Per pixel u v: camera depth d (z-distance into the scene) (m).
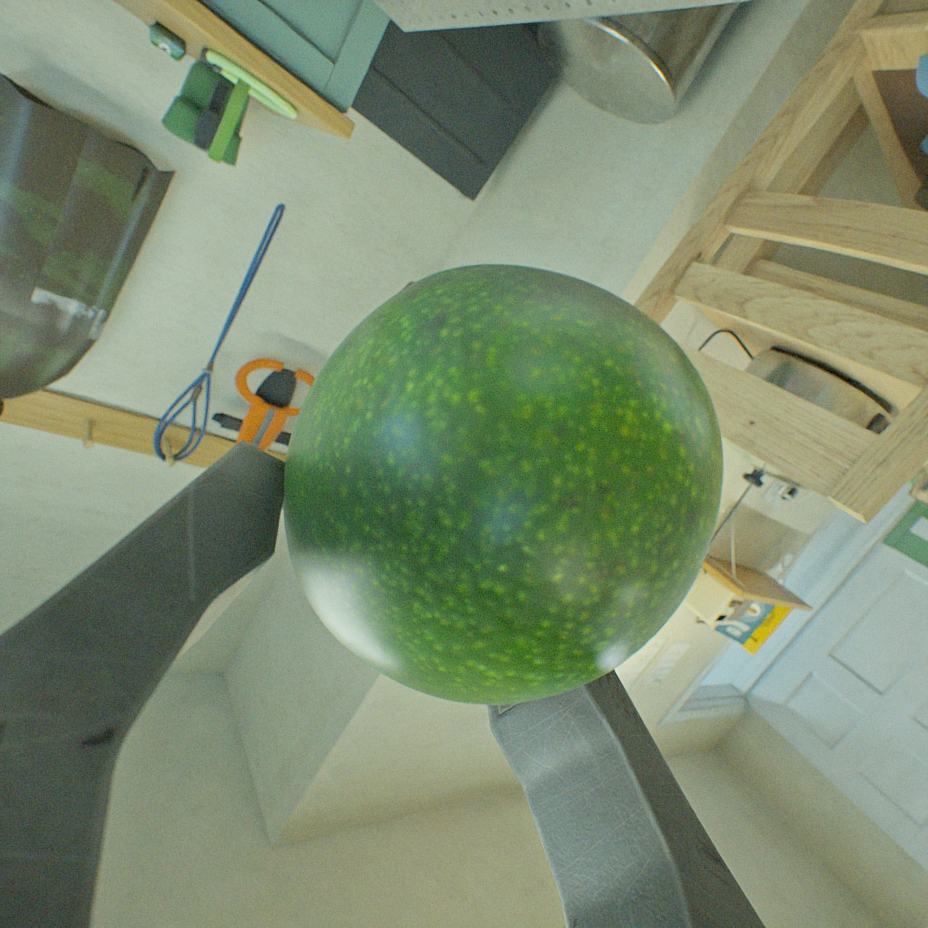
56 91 0.995
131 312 1.213
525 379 0.067
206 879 1.329
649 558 0.070
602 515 0.067
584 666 0.077
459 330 0.071
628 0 0.399
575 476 0.066
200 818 1.435
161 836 1.356
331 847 1.546
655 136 1.119
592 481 0.066
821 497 2.120
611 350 0.070
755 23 1.023
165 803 1.423
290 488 0.088
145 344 1.257
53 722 0.053
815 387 0.994
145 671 0.061
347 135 0.853
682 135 1.075
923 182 0.941
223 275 1.264
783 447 0.631
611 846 0.104
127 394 1.291
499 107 1.253
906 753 2.615
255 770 1.600
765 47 0.997
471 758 1.783
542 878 1.827
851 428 0.591
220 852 1.392
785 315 0.674
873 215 0.646
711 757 3.127
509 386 0.066
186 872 1.320
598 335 0.070
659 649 2.090
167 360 1.296
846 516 3.068
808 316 0.656
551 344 0.068
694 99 1.075
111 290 1.107
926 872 2.587
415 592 0.072
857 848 2.751
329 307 1.422
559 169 1.291
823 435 0.607
